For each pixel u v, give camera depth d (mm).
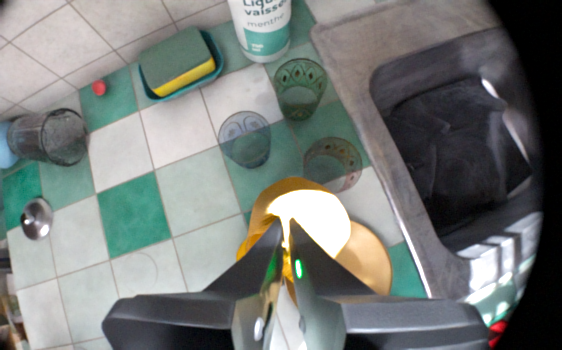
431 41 339
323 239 136
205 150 362
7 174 413
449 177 425
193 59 339
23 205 394
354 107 337
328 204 154
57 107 420
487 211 428
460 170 415
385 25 354
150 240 349
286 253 113
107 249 356
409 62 363
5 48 289
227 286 73
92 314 342
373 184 319
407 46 343
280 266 106
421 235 296
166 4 332
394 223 306
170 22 362
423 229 297
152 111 387
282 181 285
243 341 56
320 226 133
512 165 438
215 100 374
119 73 411
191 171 359
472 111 438
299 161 339
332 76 350
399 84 422
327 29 367
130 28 347
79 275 356
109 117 398
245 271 80
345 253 308
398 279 293
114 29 339
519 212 340
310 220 125
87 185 381
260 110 361
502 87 447
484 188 402
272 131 352
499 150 441
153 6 328
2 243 736
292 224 111
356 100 340
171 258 340
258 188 340
